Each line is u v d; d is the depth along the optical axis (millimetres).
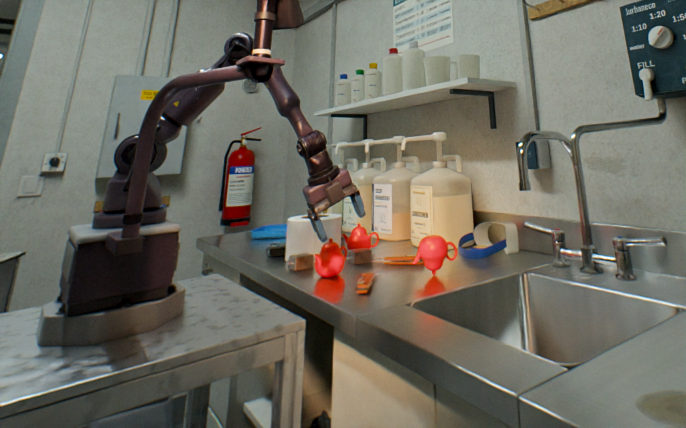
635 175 1085
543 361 598
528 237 1271
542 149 1270
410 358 668
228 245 1537
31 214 2041
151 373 697
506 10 1523
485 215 1411
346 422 807
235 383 1285
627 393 512
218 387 1342
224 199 2432
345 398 822
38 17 2245
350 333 802
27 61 2173
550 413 481
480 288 967
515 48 1461
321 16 2759
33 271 1995
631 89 1130
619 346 634
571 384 536
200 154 2515
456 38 1705
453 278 1016
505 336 971
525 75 1385
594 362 590
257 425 1189
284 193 2729
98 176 2137
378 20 2197
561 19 1337
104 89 2332
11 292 1661
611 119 1158
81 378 656
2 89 2092
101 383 658
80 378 656
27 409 606
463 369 586
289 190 2682
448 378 602
